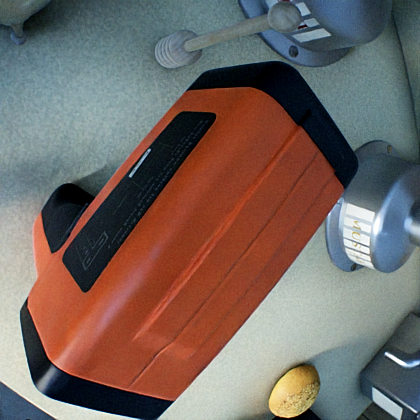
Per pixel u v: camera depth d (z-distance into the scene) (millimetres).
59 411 227
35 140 172
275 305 306
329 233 309
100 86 181
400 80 315
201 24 198
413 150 362
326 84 262
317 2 175
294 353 350
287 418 371
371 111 301
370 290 396
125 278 66
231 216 70
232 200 69
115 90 186
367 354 464
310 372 346
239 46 215
